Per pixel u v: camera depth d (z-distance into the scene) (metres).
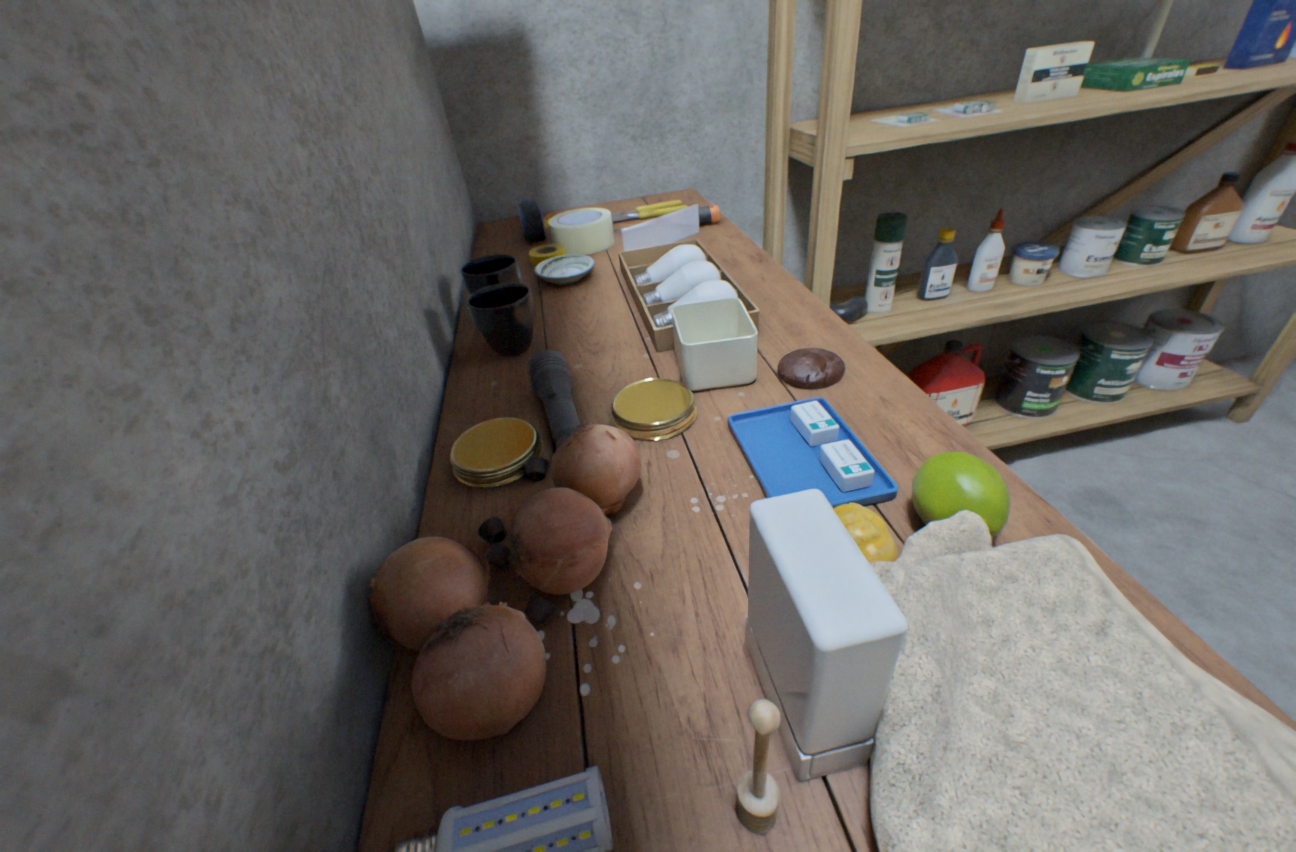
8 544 0.158
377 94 0.639
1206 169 1.514
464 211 1.108
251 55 0.358
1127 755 0.257
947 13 1.176
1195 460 1.612
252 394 0.287
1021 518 0.414
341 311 0.419
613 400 0.565
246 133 0.332
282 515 0.292
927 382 1.518
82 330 0.195
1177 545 1.391
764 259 0.875
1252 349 1.977
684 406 0.545
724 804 0.286
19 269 0.177
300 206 0.385
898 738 0.250
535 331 0.755
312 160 0.421
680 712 0.326
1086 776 0.252
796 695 0.259
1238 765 0.247
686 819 0.283
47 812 0.154
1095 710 0.274
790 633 0.249
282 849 0.243
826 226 1.083
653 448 0.526
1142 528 1.443
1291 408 1.743
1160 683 0.278
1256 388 1.627
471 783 0.307
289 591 0.285
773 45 1.117
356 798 0.309
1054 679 0.288
